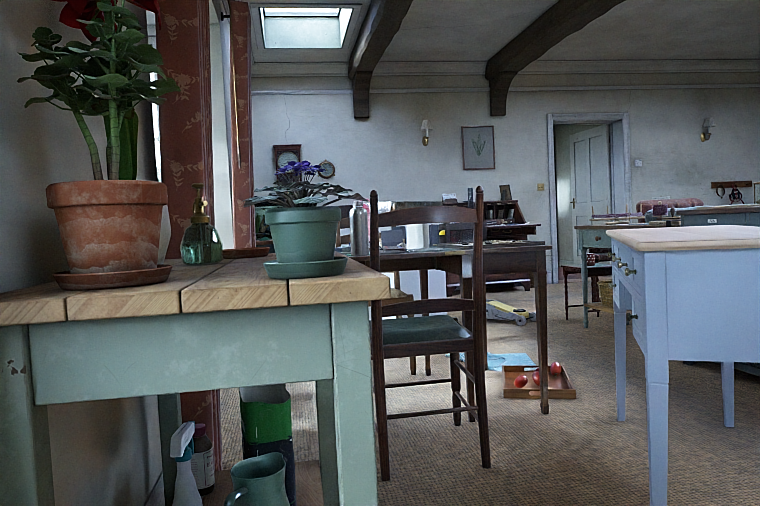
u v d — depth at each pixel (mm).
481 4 4952
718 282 1276
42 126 960
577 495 1720
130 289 703
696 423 2248
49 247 961
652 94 7189
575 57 6773
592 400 2587
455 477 1881
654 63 7088
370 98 6654
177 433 1155
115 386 689
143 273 740
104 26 745
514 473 1889
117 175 772
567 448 2070
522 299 5861
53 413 939
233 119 3830
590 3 4467
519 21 5430
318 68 6502
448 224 2913
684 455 1962
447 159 6824
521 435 2214
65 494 968
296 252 744
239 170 3849
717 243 1249
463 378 3050
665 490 1334
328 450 1538
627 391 2692
